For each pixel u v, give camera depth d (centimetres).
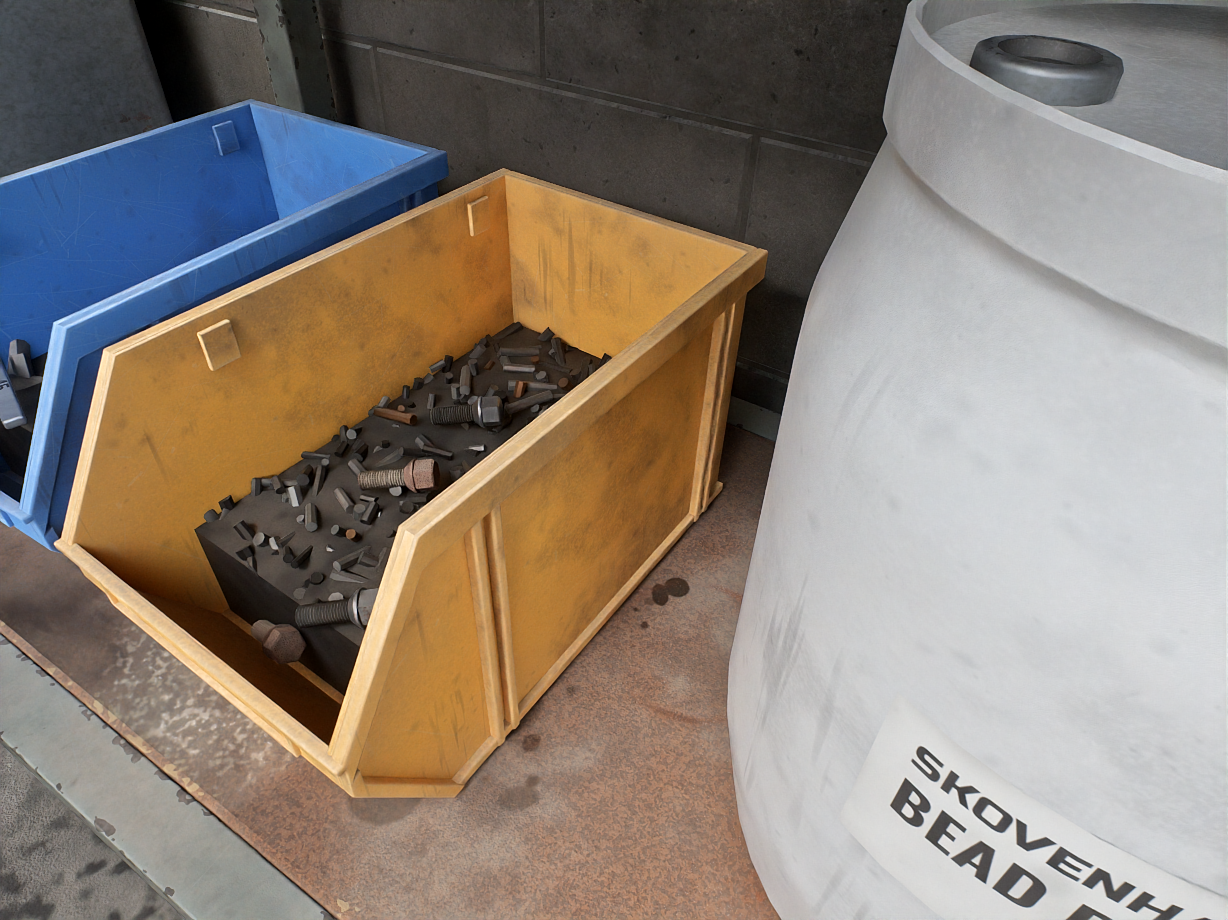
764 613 30.0
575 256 56.0
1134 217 13.9
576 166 70.6
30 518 41.5
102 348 42.3
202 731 45.0
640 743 45.2
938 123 17.8
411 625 32.9
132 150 58.8
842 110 55.7
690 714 46.7
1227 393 14.1
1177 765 16.9
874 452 20.7
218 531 45.3
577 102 67.0
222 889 38.8
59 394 40.5
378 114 80.3
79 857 57.6
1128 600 16.1
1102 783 18.4
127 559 42.8
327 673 45.4
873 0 51.0
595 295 56.9
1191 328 13.8
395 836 40.9
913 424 19.4
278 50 73.0
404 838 40.8
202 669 37.3
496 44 68.2
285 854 40.1
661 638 50.7
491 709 41.8
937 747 21.7
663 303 53.7
